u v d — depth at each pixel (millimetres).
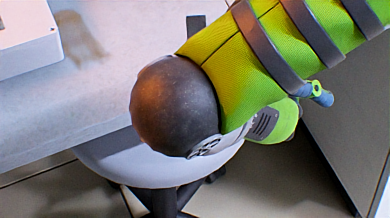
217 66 643
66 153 2007
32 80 1075
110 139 1368
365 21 615
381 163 1621
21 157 1027
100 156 1355
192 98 641
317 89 873
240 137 745
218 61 642
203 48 649
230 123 653
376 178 1668
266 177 1970
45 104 1055
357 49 1545
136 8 1138
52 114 1047
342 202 1934
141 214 1920
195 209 1926
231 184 1961
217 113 653
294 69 632
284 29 620
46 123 1040
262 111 785
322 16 612
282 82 634
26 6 1068
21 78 1077
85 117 1045
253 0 639
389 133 1542
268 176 1972
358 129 1667
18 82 1074
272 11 623
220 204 1933
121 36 1113
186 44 663
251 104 643
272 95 642
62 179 1970
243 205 1931
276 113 799
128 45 1104
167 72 649
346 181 1824
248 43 623
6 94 1064
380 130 1574
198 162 1352
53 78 1077
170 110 639
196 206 1930
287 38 621
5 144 1024
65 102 1057
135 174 1345
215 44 642
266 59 622
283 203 1933
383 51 1452
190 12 1134
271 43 619
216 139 665
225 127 656
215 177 1935
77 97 1061
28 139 1028
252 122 781
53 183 1964
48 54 1072
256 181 1965
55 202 1938
